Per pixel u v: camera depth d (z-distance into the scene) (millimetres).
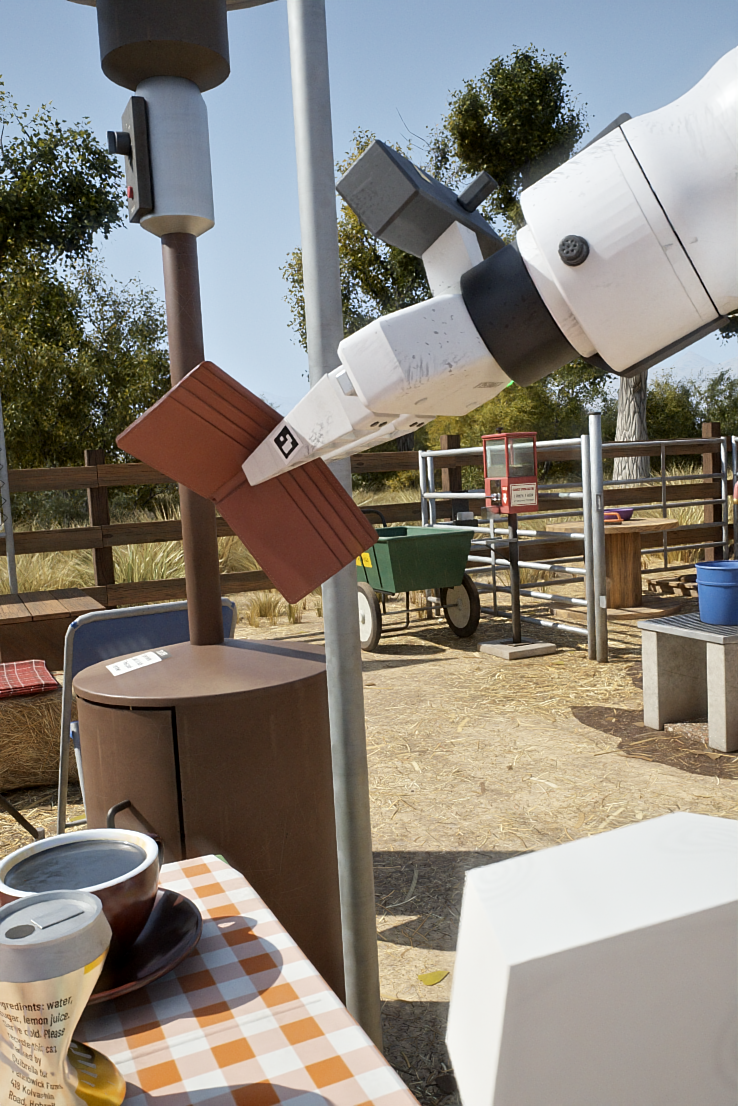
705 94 341
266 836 1424
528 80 34219
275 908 1438
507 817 2786
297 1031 511
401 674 4816
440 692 4383
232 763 1395
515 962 101
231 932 627
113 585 5806
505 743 3526
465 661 5050
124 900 551
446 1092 1575
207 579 1560
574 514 7085
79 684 1493
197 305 1531
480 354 384
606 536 6273
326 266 1010
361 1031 510
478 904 117
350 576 1045
